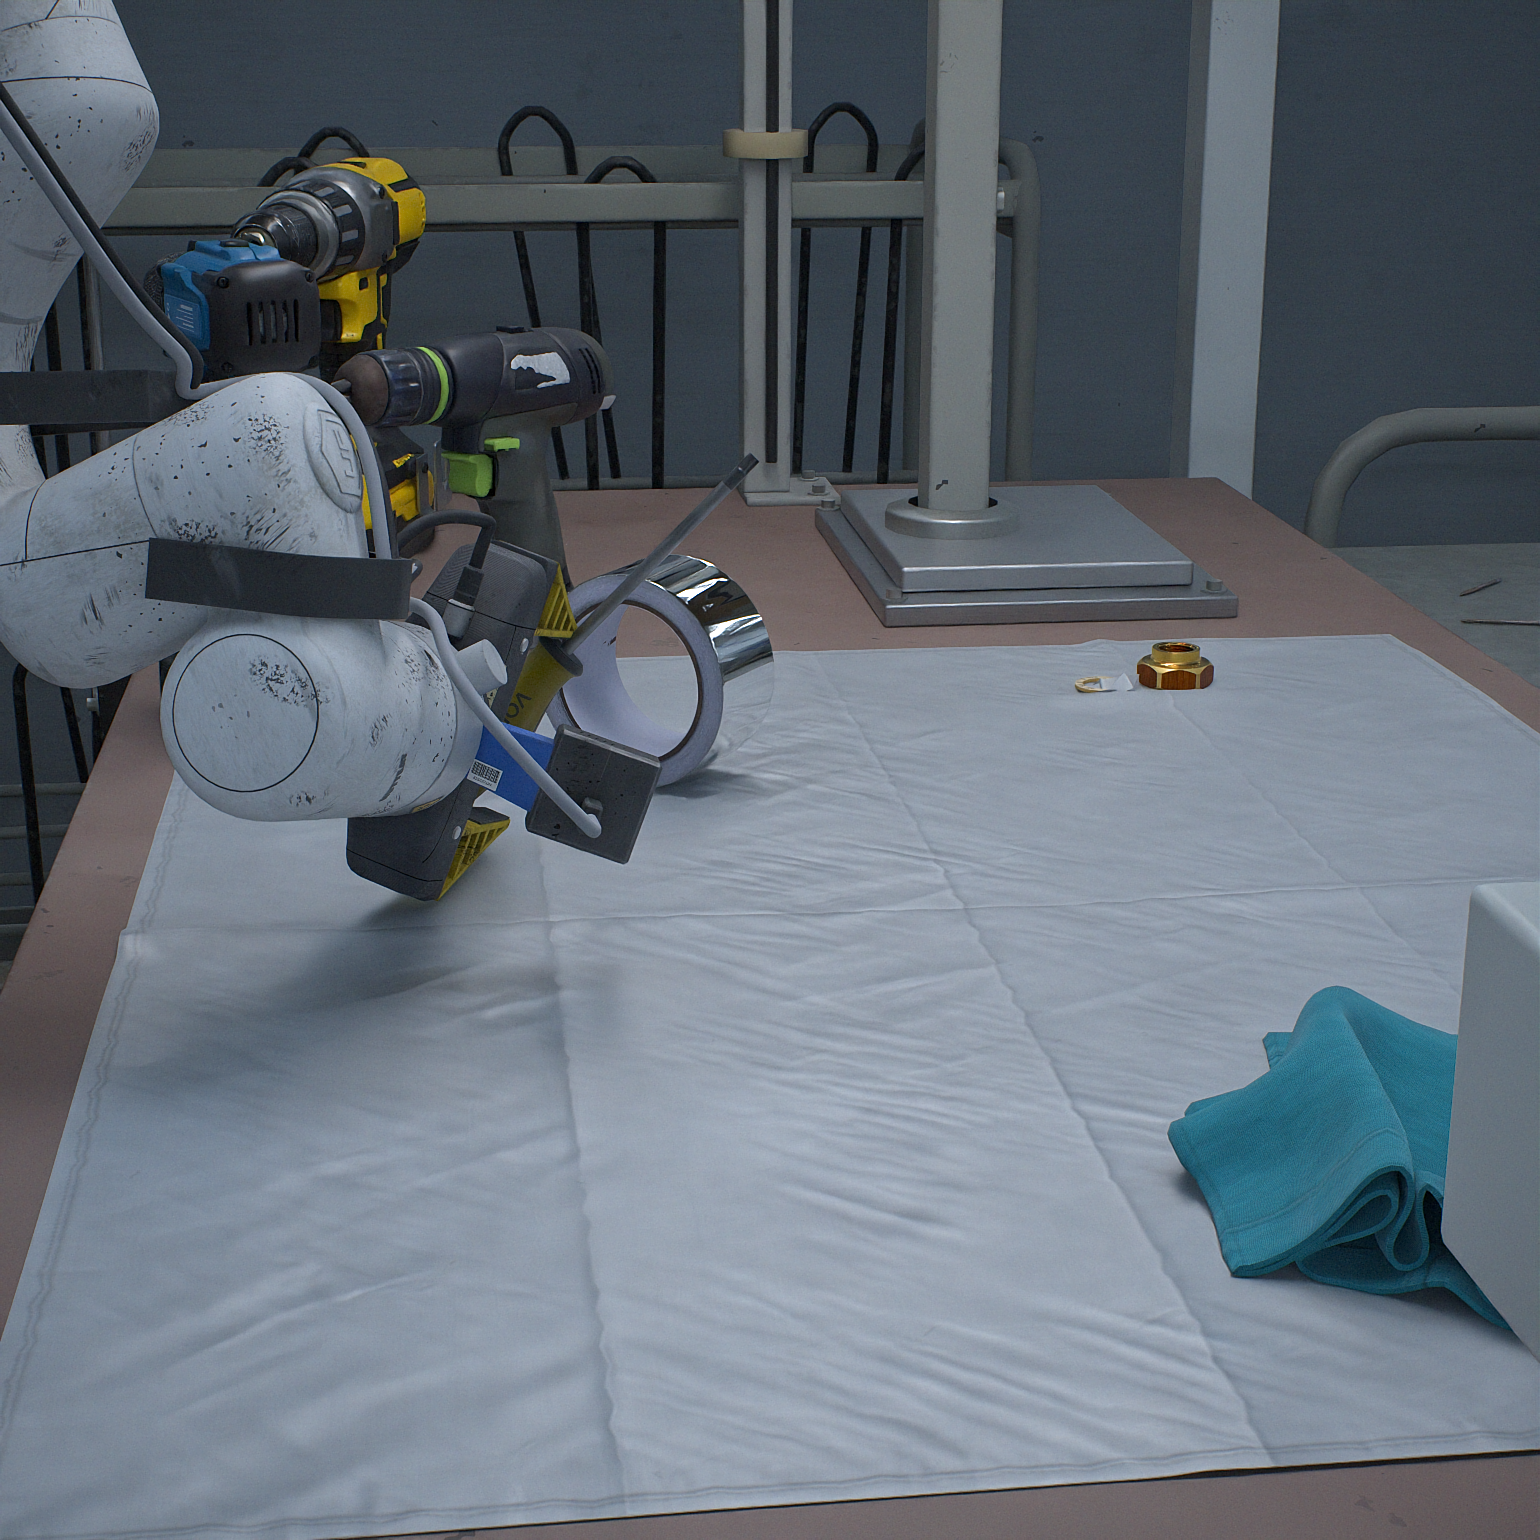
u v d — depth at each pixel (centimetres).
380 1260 80.8
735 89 337.4
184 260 130.9
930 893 112.3
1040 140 344.1
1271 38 216.7
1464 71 348.3
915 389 246.4
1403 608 162.8
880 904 110.8
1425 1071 87.9
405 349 144.4
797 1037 97.4
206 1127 89.9
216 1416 72.1
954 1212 83.9
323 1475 69.3
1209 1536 66.8
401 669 93.4
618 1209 84.1
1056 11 339.5
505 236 339.3
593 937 107.1
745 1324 77.0
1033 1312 77.7
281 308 127.2
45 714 350.4
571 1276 79.8
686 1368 74.6
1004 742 134.4
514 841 118.8
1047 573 161.1
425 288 340.0
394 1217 83.5
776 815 122.5
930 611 157.7
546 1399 73.0
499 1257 81.0
